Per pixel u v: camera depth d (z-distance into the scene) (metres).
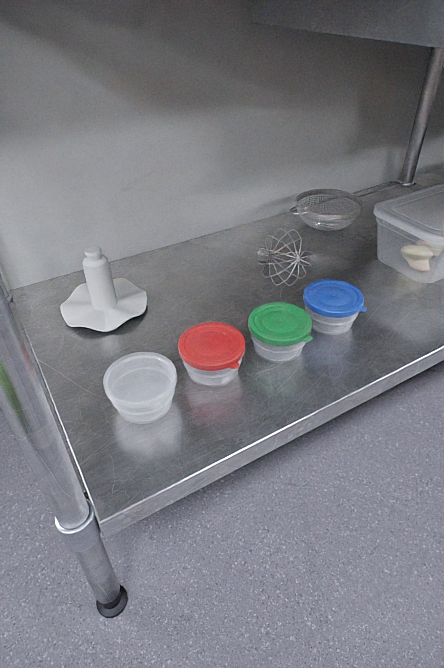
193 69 0.903
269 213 1.215
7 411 0.391
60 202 0.913
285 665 0.644
